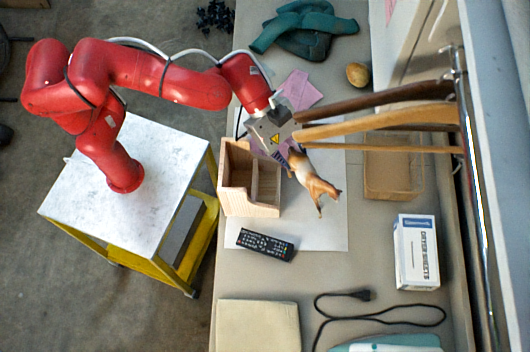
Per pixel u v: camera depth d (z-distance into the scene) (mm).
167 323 2134
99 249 1954
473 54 504
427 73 785
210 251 2259
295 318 1220
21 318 2151
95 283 2208
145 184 1534
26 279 2220
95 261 2249
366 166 1416
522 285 409
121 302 2173
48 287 2204
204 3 2852
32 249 2276
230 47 2723
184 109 2567
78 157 1576
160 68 987
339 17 1594
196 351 2086
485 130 469
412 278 1217
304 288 1283
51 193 1527
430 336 1170
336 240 1332
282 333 1220
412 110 686
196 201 2017
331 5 1624
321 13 1584
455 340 1219
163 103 2583
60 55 1010
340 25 1582
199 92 988
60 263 2247
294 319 1219
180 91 982
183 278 1992
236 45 1602
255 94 1071
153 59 999
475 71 496
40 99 955
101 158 1298
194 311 2152
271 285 1288
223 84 1002
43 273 2230
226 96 1009
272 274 1299
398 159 1423
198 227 2078
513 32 493
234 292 1282
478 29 516
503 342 474
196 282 2203
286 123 1126
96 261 2248
